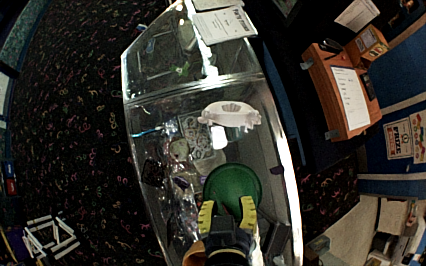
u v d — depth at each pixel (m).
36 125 1.457
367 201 1.564
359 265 1.306
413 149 0.592
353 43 0.473
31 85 1.547
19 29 1.085
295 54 0.623
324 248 1.346
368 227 1.478
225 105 0.601
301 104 0.581
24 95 1.504
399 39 0.494
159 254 1.350
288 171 0.626
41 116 1.488
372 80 1.144
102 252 1.275
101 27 1.770
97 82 1.622
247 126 0.633
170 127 1.423
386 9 0.214
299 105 0.581
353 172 1.629
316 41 0.613
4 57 0.860
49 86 1.571
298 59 0.619
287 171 0.626
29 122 1.447
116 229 1.362
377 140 1.224
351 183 1.601
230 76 0.672
